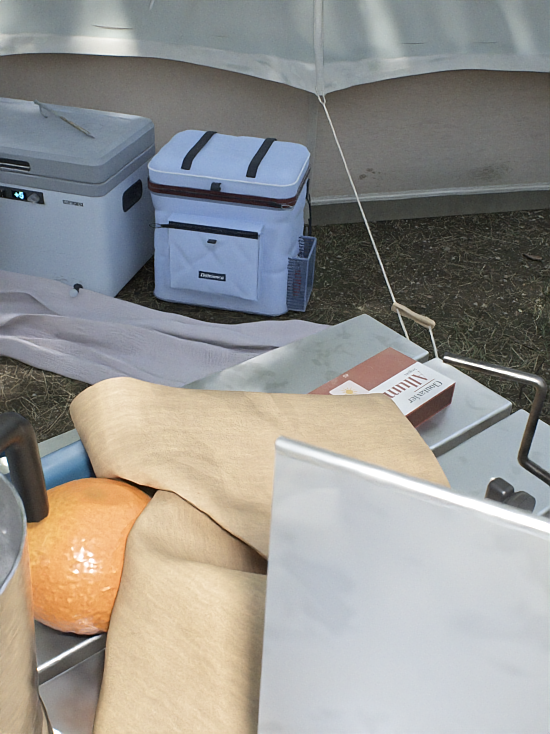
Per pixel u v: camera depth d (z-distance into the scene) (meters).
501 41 2.535
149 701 0.325
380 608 0.184
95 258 2.121
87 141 2.064
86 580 0.359
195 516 0.394
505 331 2.206
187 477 0.393
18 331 2.051
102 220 2.063
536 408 0.298
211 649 0.324
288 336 2.094
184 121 2.585
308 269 2.288
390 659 0.192
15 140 2.032
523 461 0.313
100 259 2.121
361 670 0.199
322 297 2.316
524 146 2.785
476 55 2.475
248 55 2.359
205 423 0.432
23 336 2.041
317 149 2.569
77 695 0.378
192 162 2.008
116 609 0.349
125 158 2.104
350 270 2.468
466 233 2.741
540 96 2.691
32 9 2.466
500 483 0.350
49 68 2.542
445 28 2.496
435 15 2.503
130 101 2.568
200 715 0.320
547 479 0.313
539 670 0.173
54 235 2.116
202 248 2.059
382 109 2.559
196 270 2.097
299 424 0.452
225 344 2.016
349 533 0.175
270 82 2.465
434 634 0.181
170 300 2.221
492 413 0.581
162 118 2.590
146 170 2.263
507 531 0.157
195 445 0.416
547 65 2.501
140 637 0.335
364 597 0.184
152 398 0.430
